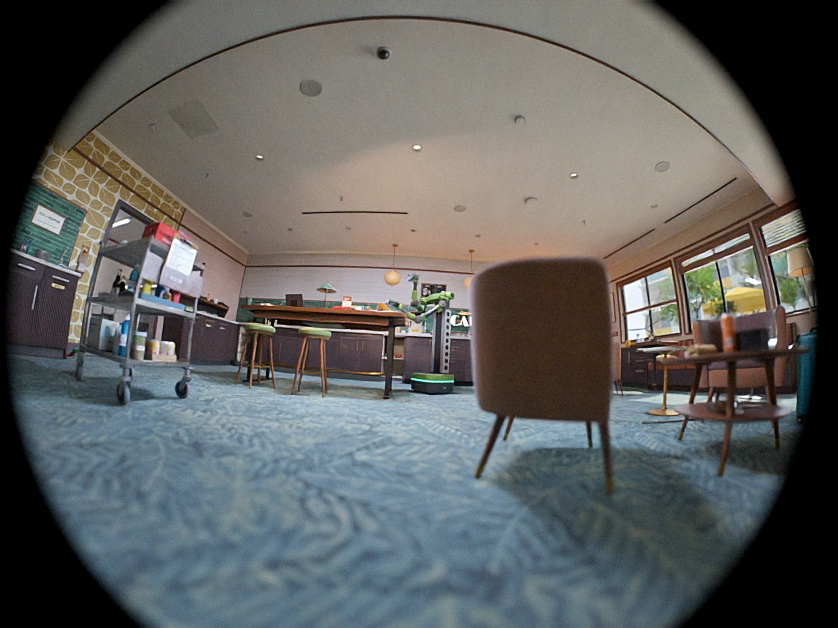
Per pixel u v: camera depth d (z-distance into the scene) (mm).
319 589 253
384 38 1151
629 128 1488
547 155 2224
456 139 2238
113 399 766
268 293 5221
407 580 300
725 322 496
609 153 1905
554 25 670
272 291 5229
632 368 3581
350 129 2141
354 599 245
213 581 195
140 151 1666
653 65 618
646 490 466
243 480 552
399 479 733
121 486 288
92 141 1029
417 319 3188
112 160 1443
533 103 1611
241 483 533
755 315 766
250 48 1032
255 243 4863
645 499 424
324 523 449
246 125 1871
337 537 406
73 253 1261
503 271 752
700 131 1047
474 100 1713
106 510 196
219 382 2138
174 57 655
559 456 888
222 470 569
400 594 265
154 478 388
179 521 293
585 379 582
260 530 368
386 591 270
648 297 3673
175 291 1205
